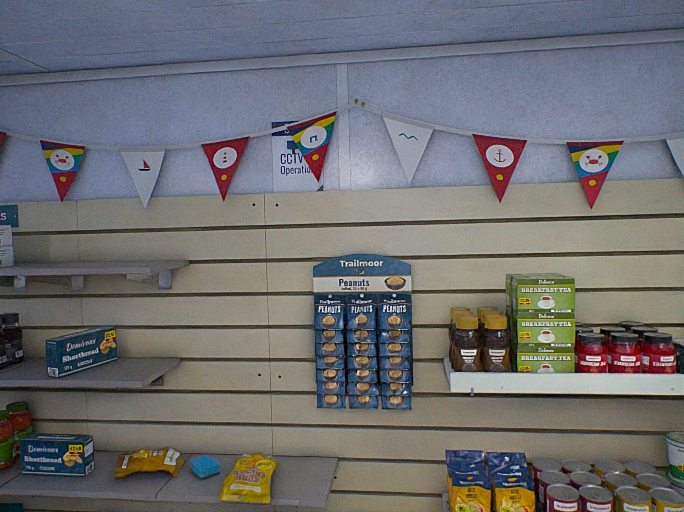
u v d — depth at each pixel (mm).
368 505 1577
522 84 1479
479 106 1497
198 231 1599
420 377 1538
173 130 1612
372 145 1540
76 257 1653
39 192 1678
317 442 1586
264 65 1555
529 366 1269
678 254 1444
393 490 1565
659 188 1431
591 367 1251
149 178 1598
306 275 1565
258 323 1590
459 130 1488
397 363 1483
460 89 1501
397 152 1499
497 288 1498
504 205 1484
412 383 1539
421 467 1551
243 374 1604
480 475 1418
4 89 1675
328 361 1512
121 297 1642
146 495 1393
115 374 1453
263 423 1618
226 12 1232
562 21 1344
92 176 1653
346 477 1581
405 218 1520
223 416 1619
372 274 1527
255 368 1599
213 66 1574
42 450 1506
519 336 1271
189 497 1378
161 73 1596
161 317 1628
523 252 1484
